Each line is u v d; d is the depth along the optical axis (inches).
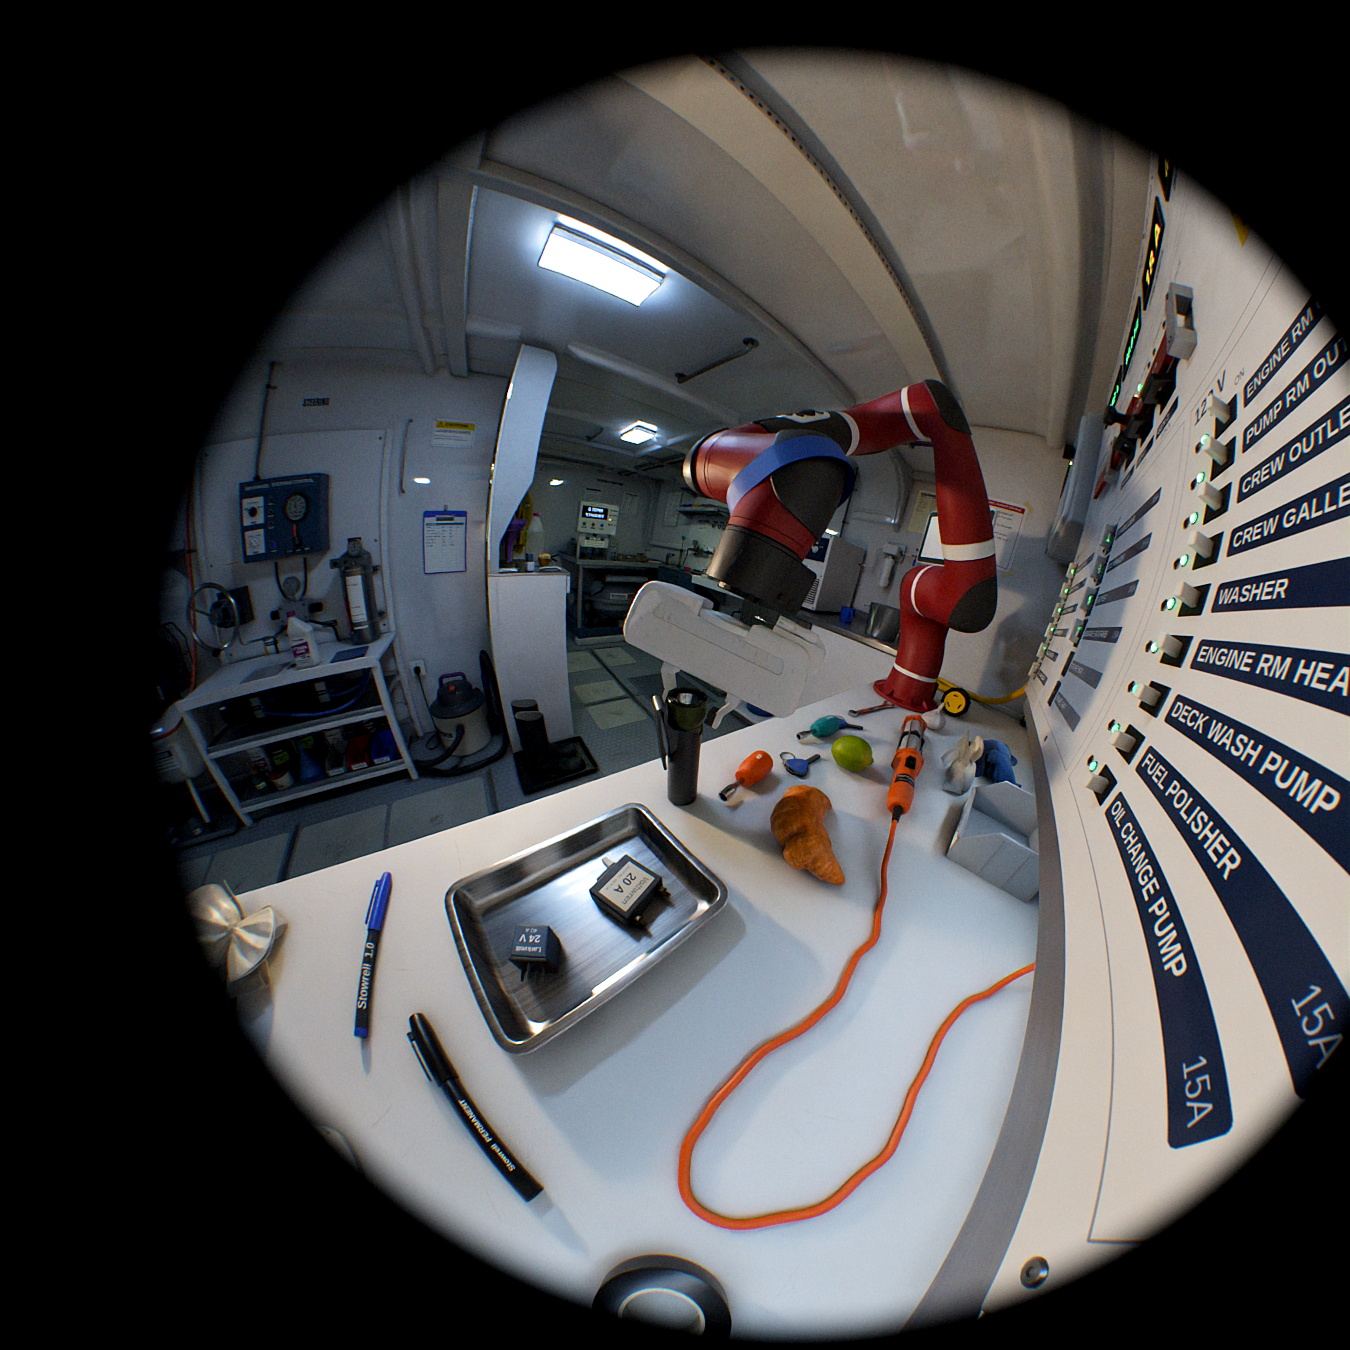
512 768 46.26
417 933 3.91
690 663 11.54
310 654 13.77
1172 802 2.58
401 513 25.31
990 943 9.21
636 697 84.11
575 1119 2.25
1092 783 4.86
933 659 30.91
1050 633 20.63
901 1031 6.12
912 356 22.90
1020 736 33.00
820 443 8.67
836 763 19.70
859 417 16.56
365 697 25.38
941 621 25.18
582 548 119.24
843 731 23.98
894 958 8.59
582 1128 2.12
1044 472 30.38
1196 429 2.52
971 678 44.15
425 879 5.39
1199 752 2.35
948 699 32.66
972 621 22.22
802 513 9.39
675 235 9.31
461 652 45.32
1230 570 2.12
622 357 29.37
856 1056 5.38
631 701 81.30
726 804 14.21
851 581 75.57
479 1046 2.60
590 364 28.51
